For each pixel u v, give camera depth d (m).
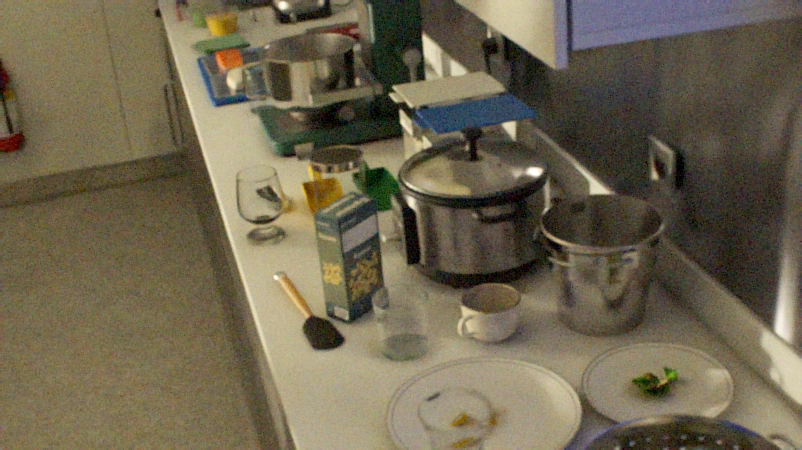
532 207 1.725
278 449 1.988
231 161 2.396
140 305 3.707
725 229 1.531
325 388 1.555
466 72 2.590
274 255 1.957
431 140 2.180
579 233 1.707
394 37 2.391
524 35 1.237
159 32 4.486
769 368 1.458
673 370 1.488
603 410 1.424
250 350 2.265
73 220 4.414
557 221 1.677
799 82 1.279
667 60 1.604
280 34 3.340
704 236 1.598
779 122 1.340
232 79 2.822
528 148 1.811
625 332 1.623
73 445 2.987
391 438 1.401
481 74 2.261
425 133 2.218
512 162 1.740
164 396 3.183
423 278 1.833
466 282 1.753
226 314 3.299
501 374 1.531
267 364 1.790
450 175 1.718
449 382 1.525
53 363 3.398
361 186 2.107
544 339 1.627
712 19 1.194
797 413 1.403
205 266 3.938
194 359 3.361
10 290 3.884
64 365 3.382
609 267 1.523
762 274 1.453
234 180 2.294
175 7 3.804
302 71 2.336
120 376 3.301
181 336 3.495
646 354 1.546
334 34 2.501
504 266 1.739
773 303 1.438
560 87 2.047
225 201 2.197
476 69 2.539
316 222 1.662
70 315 3.679
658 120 1.673
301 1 2.309
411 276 1.843
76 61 4.437
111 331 3.558
